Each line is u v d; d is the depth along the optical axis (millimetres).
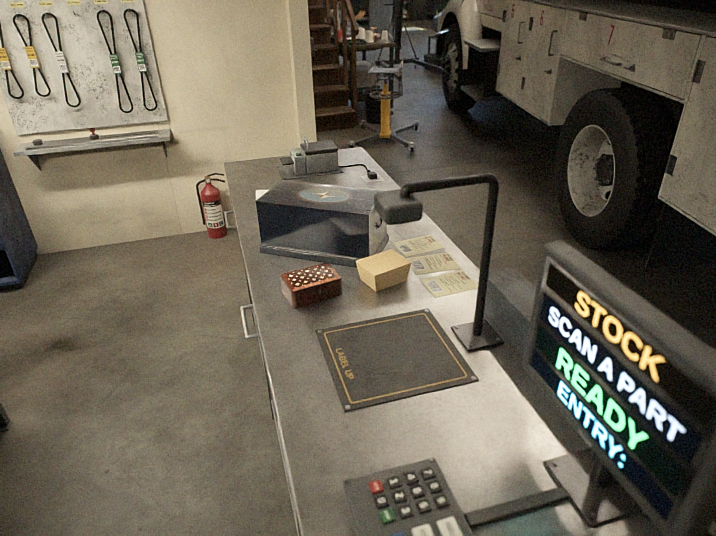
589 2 3858
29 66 3189
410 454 1033
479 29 5957
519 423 1094
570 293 853
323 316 1434
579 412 882
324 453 1040
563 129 3796
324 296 1495
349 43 6308
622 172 3116
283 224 1668
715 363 636
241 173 2398
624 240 3336
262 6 3404
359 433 1081
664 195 2798
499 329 1359
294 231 1667
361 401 1154
